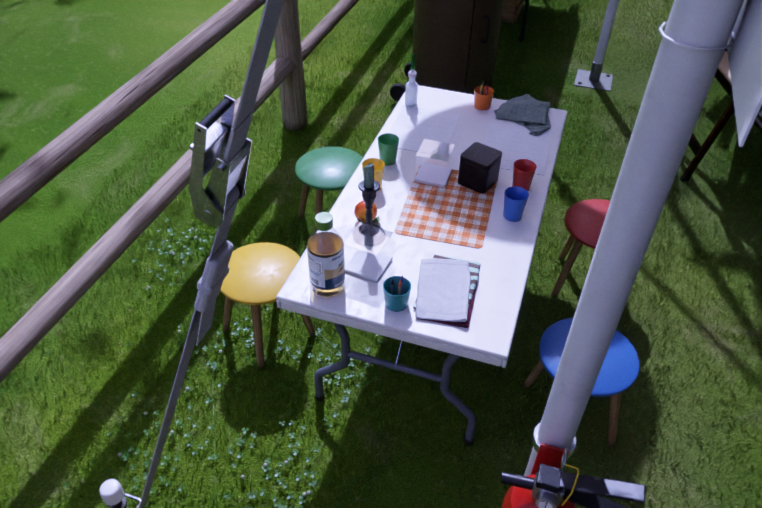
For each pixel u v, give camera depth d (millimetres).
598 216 2339
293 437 1990
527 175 1993
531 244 1867
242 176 863
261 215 2786
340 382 2164
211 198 827
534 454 987
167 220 2765
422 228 1910
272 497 1867
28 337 1827
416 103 2430
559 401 876
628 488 832
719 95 3620
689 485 1913
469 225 1923
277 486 1892
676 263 2612
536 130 2294
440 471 1934
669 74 557
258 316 2084
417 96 2483
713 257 2637
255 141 3207
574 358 814
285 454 1968
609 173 3061
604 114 3455
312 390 2139
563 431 910
